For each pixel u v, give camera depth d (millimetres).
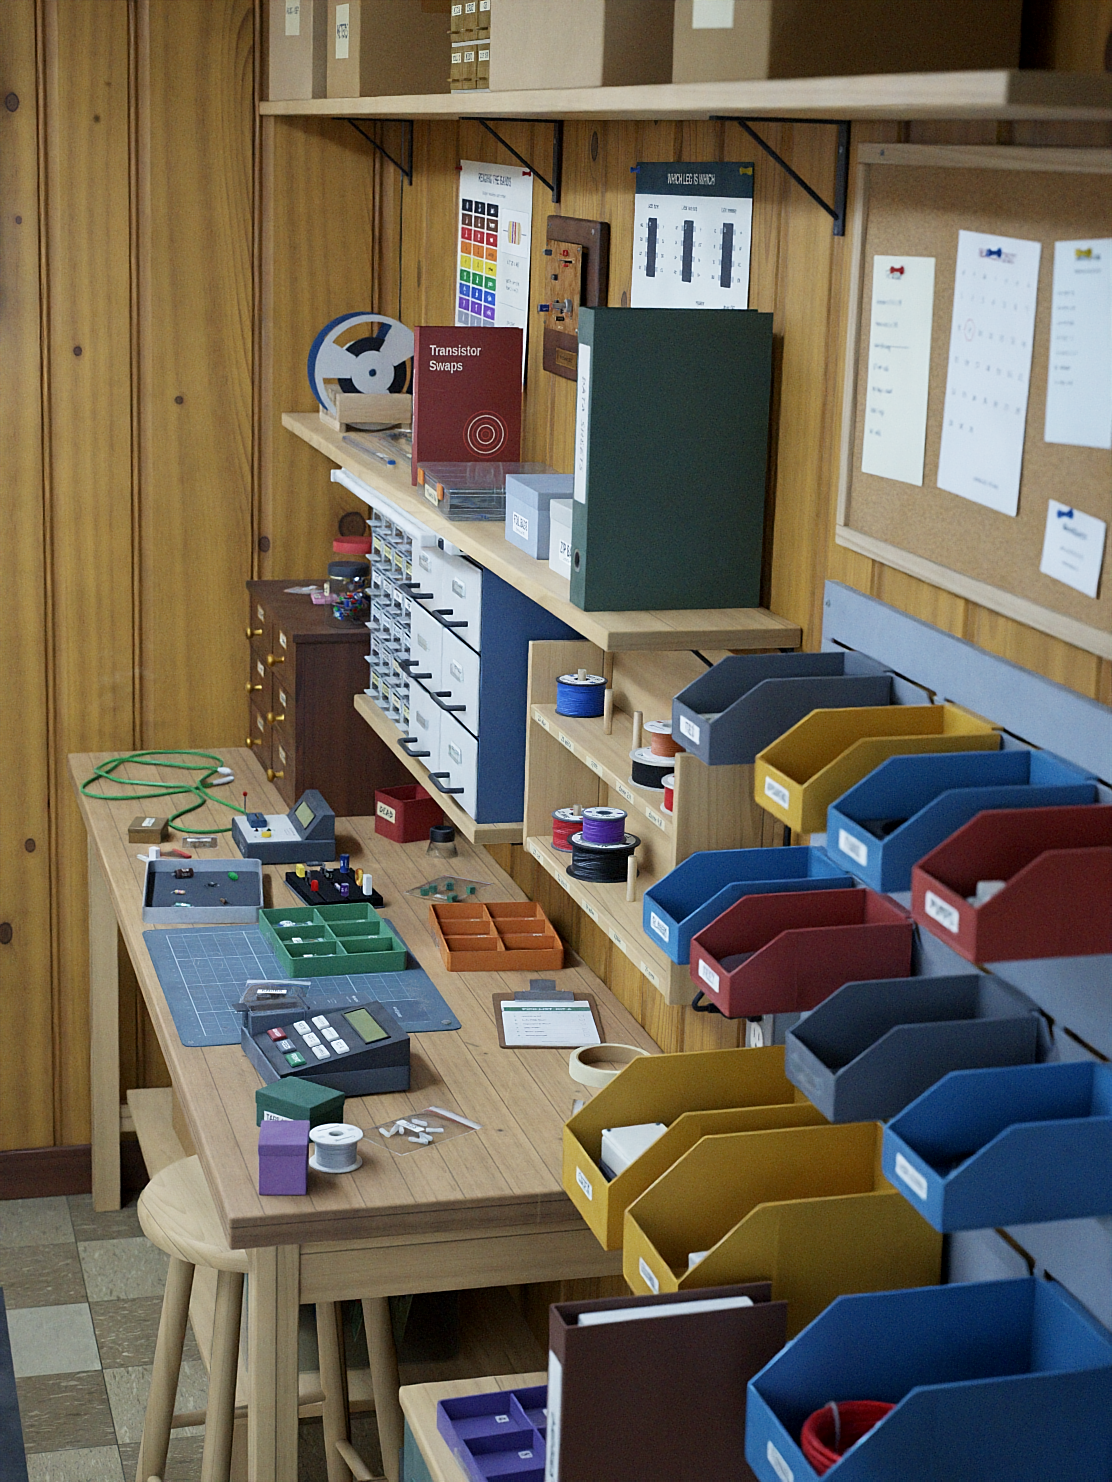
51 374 4077
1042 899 1651
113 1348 3848
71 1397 3696
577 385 2478
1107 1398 1804
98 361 4088
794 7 1841
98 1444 3567
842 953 2140
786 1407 1904
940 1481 1782
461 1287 2557
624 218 2962
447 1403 2364
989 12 1875
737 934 2221
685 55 2051
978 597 2018
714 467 2486
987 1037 1919
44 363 4068
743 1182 2215
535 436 3383
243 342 4144
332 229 4139
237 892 3446
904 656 2178
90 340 4077
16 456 4089
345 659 3803
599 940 3164
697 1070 2402
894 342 2177
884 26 1859
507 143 3475
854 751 1943
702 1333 1965
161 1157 4045
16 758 4203
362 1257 2519
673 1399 1971
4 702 4176
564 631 3066
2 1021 4302
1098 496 1830
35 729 4201
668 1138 2247
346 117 4006
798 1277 2084
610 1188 2243
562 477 2891
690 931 2252
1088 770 1856
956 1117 1813
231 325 4132
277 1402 2518
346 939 3196
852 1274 2097
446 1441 2332
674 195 2776
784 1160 2221
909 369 2148
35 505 4115
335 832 3776
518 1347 3446
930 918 1711
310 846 3605
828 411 2366
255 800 3943
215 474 4182
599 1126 2388
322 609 3969
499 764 3083
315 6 3620
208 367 4138
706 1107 2413
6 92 3954
